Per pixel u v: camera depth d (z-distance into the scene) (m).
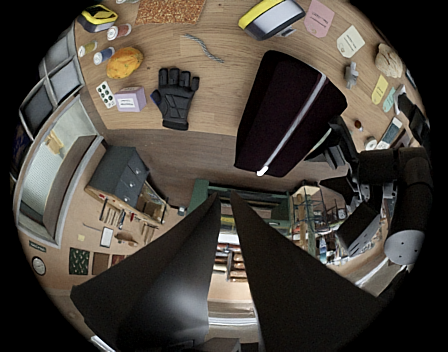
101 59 0.113
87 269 1.036
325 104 0.115
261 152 0.209
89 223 1.419
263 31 0.065
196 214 0.052
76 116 1.178
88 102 1.020
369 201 0.071
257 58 0.171
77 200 1.188
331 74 0.147
